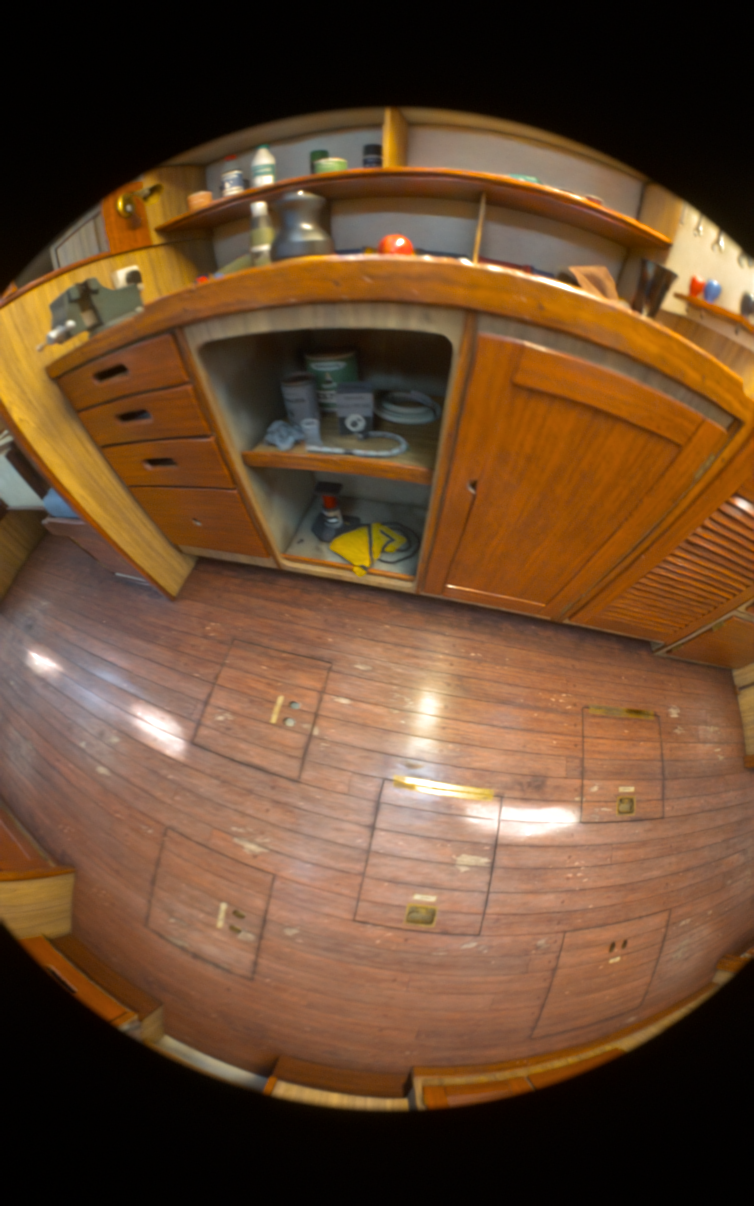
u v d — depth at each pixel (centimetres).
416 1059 26.9
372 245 55.4
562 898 54.9
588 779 72.3
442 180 26.3
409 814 68.7
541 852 62.5
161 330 29.1
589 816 66.6
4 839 31.4
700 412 26.3
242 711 80.4
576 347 27.0
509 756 76.6
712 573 49.9
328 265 22.7
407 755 76.7
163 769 69.1
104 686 79.5
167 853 56.9
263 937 48.6
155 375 36.5
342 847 63.6
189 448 52.1
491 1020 35.0
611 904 51.6
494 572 72.4
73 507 51.2
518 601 80.5
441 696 85.4
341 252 56.3
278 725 79.2
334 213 45.6
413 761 75.9
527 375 31.4
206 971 39.4
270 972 42.9
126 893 47.2
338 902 55.9
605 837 62.9
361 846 64.0
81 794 59.7
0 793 47.9
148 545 81.6
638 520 46.0
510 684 87.8
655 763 73.0
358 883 58.9
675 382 24.9
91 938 33.3
